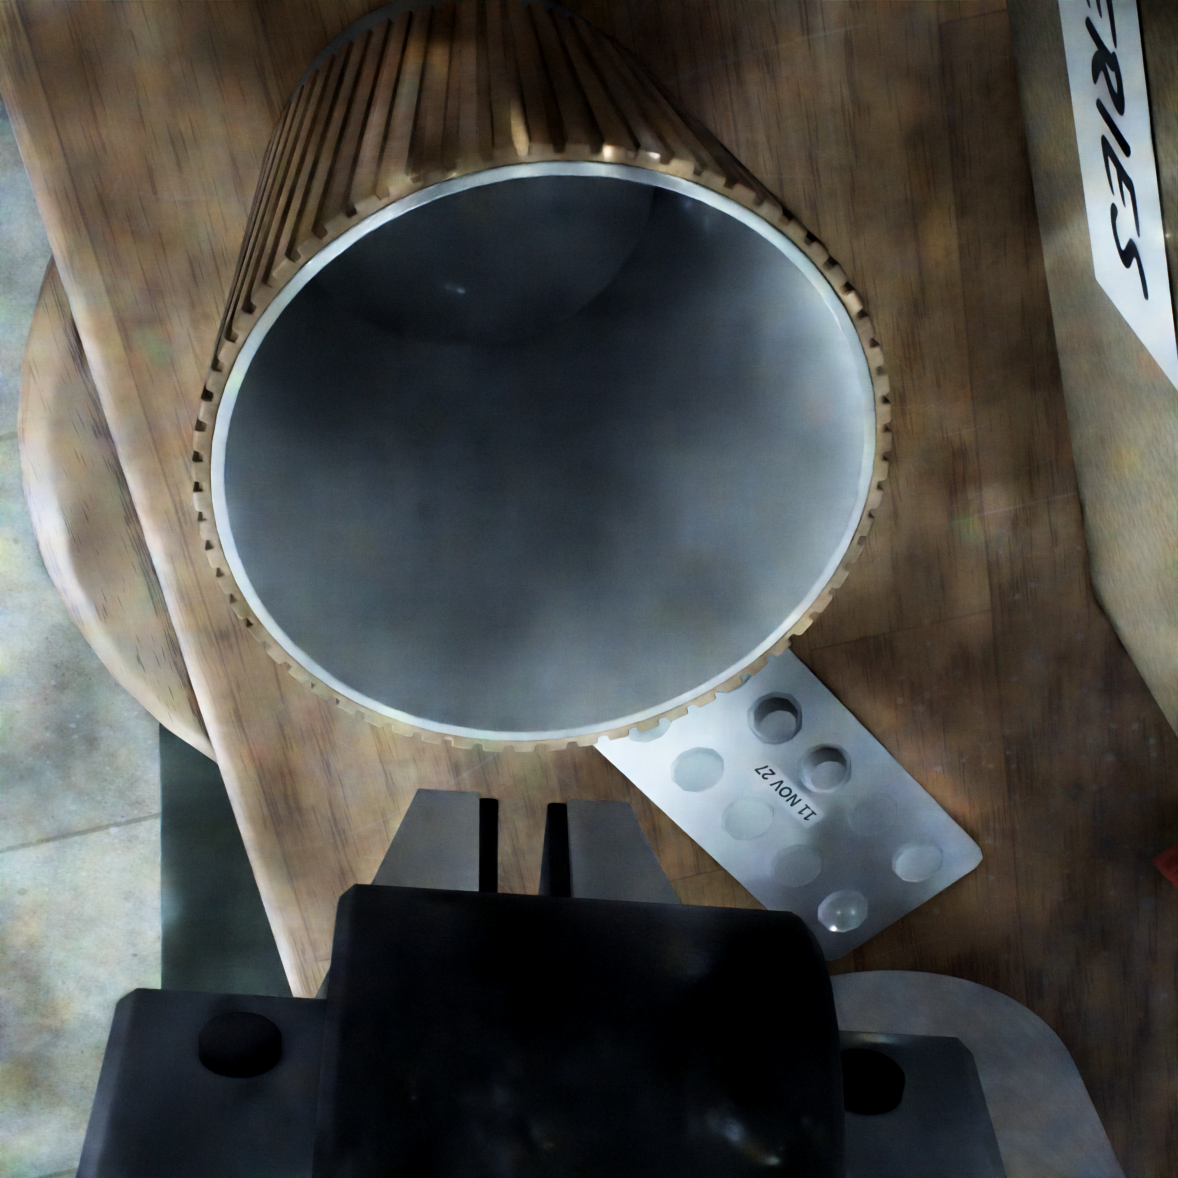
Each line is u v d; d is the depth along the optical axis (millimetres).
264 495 386
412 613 402
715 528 407
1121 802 563
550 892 240
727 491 409
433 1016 155
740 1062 155
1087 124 414
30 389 746
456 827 247
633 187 457
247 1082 177
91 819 1650
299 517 397
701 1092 154
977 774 552
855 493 373
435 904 167
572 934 164
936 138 464
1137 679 543
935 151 466
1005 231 477
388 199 335
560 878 242
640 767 534
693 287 438
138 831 1661
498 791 534
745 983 161
